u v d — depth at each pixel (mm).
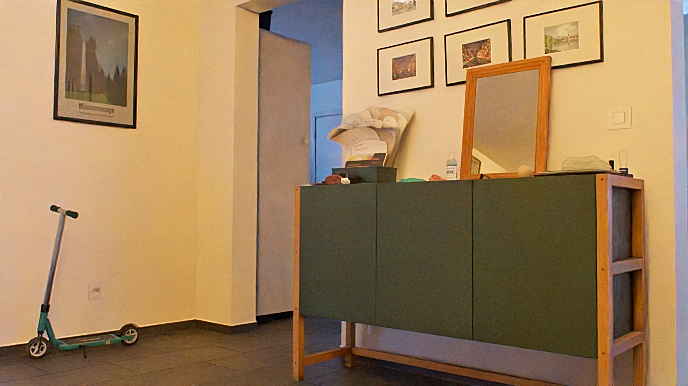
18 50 3274
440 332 2298
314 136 7981
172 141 3984
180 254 4011
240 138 3934
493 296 2162
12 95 3247
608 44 2398
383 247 2486
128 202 3741
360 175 2862
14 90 3255
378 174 2816
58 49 3415
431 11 2921
